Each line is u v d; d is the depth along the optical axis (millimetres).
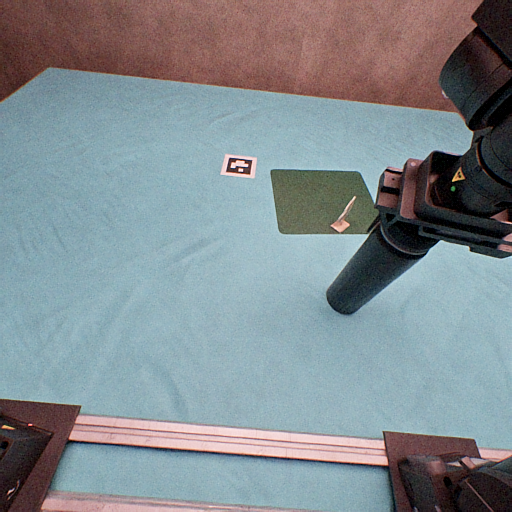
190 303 468
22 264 489
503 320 495
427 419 389
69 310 445
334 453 333
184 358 414
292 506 323
